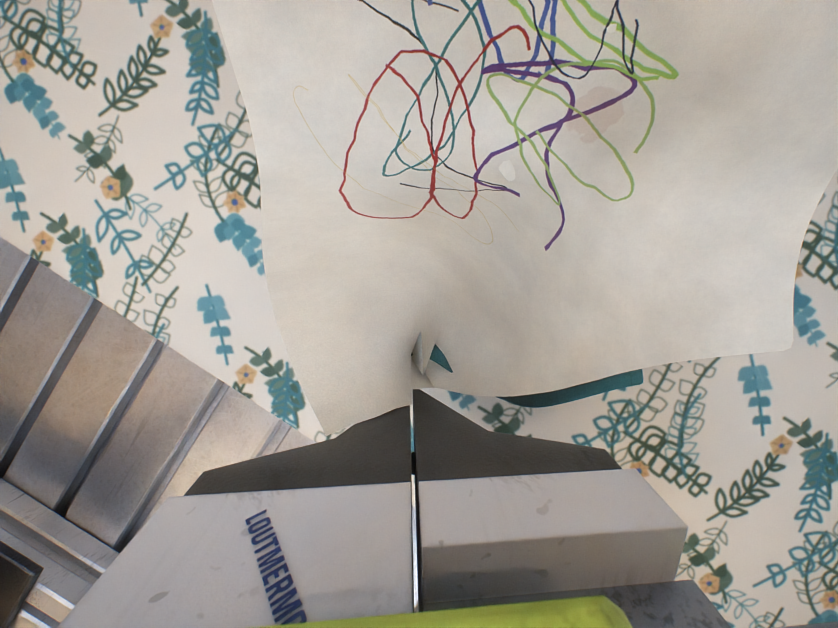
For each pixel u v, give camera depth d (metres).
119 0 0.227
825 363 0.233
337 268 0.121
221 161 0.233
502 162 0.205
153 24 0.228
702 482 0.242
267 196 0.173
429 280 0.122
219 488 0.055
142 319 0.243
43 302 0.246
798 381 0.234
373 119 0.203
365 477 0.057
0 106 0.234
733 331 0.232
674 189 0.211
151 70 0.230
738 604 0.248
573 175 0.215
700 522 0.244
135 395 0.262
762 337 0.232
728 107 0.171
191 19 0.227
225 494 0.051
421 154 0.206
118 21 0.228
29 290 0.245
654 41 0.155
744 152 0.189
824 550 0.243
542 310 0.182
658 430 0.240
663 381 0.237
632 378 0.236
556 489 0.052
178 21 0.227
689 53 0.156
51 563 0.231
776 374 0.234
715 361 0.235
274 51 0.185
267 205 0.166
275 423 0.248
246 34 0.182
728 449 0.239
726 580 0.247
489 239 0.173
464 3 0.163
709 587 0.248
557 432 0.242
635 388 0.238
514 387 0.153
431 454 0.063
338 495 0.050
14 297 0.251
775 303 0.229
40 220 0.240
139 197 0.237
